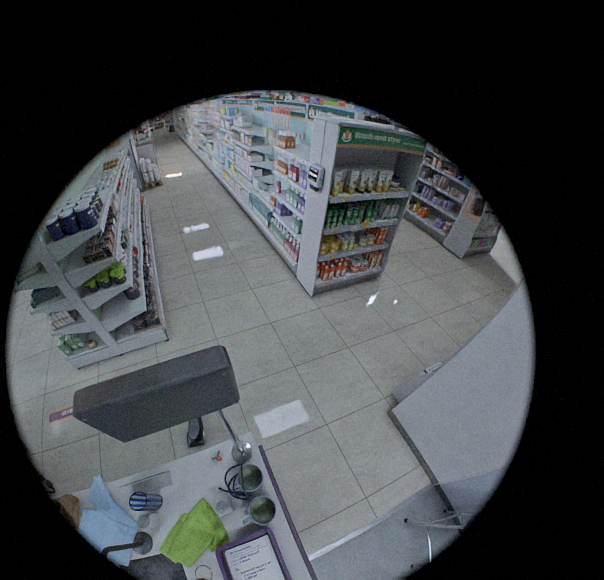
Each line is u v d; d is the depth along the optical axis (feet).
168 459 5.504
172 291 9.037
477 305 8.889
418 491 5.064
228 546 2.156
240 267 9.944
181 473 2.693
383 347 7.538
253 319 8.198
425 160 10.492
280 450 5.684
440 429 4.575
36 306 4.959
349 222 7.063
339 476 5.332
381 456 5.582
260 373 6.936
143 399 0.990
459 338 7.815
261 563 2.154
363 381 6.810
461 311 8.633
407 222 13.012
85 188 6.522
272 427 6.013
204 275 9.617
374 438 5.848
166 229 12.030
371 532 4.615
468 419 3.849
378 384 6.754
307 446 5.743
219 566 2.041
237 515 2.449
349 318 8.268
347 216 6.771
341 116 5.797
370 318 8.283
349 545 4.483
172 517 2.409
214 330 7.889
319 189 6.091
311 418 6.159
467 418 3.866
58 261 4.508
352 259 8.712
